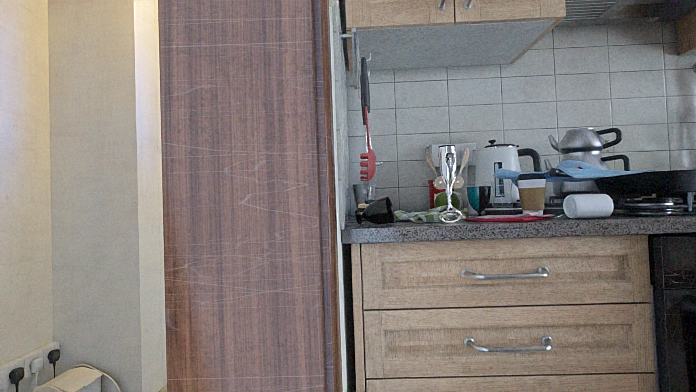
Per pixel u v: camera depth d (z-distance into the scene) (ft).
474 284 2.386
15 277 4.512
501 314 2.354
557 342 2.343
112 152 5.060
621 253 2.343
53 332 5.026
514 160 3.537
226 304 1.135
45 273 4.941
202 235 1.143
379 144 4.258
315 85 1.183
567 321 2.340
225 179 1.144
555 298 2.345
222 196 1.143
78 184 5.065
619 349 2.347
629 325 2.344
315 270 1.128
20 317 4.558
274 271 1.132
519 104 4.216
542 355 2.343
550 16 3.149
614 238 2.342
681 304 2.239
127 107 5.068
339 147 2.256
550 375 2.340
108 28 5.105
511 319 2.351
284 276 1.131
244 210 1.140
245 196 1.141
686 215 2.401
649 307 2.324
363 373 2.373
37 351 4.654
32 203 4.784
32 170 4.802
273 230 1.136
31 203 4.769
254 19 1.154
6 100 4.480
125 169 5.048
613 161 4.166
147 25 5.424
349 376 2.822
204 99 1.153
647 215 2.403
